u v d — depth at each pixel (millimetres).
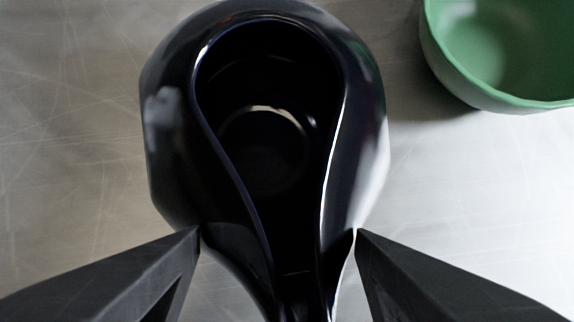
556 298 229
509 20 248
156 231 219
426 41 211
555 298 229
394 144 235
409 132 237
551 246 233
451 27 244
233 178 132
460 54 239
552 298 229
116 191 221
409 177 233
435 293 91
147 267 103
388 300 122
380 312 121
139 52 232
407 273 102
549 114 244
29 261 213
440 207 232
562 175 239
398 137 236
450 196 233
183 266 128
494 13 249
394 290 110
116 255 110
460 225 231
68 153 222
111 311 84
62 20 232
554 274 231
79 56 230
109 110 227
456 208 232
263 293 126
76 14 233
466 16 247
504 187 236
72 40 231
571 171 240
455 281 97
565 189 238
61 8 233
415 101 240
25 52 228
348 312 220
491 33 246
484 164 237
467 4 246
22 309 80
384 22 245
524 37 246
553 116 244
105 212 219
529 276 230
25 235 214
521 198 236
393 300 111
